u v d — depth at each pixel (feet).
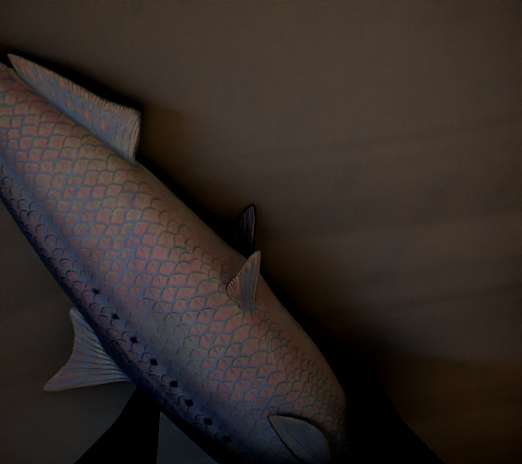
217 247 0.504
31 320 0.598
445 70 0.495
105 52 0.459
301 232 0.571
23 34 0.445
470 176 0.556
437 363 0.695
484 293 0.640
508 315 0.663
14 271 0.563
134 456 0.537
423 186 0.557
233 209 0.549
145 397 0.586
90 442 0.710
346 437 0.582
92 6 0.439
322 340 0.655
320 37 0.469
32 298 0.582
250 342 0.510
